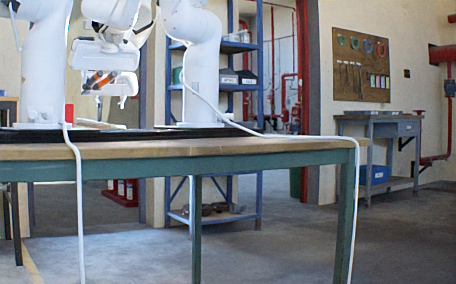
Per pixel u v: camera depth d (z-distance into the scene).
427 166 4.716
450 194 4.207
